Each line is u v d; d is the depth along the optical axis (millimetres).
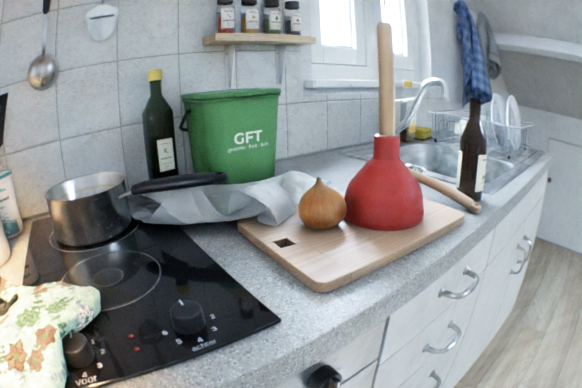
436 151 1120
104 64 624
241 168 671
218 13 730
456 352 750
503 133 1077
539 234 2147
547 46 1311
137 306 337
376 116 1165
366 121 1140
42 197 603
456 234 484
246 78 843
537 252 1957
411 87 1206
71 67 578
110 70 636
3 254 396
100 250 459
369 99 1125
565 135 1794
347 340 335
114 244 480
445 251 438
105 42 609
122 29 623
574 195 1811
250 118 647
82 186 575
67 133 612
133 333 293
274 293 376
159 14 663
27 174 569
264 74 870
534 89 1808
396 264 420
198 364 267
